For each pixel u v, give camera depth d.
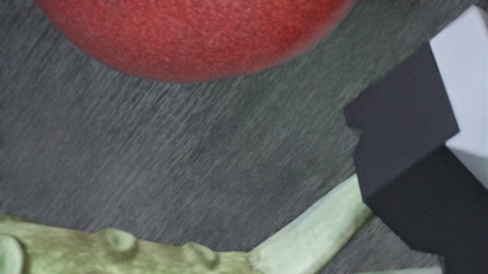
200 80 0.220
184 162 0.270
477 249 0.095
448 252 0.095
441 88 0.095
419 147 0.092
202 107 0.265
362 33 0.247
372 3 0.244
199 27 0.204
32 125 0.281
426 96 0.096
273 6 0.202
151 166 0.274
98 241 0.113
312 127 0.257
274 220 0.267
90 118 0.275
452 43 0.098
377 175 0.093
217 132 0.265
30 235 0.112
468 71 0.093
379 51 0.247
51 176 0.284
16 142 0.284
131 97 0.270
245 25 0.204
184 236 0.276
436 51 0.099
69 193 0.283
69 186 0.283
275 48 0.210
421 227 0.094
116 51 0.213
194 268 0.112
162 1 0.201
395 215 0.093
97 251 0.111
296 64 0.254
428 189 0.092
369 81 0.250
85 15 0.209
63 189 0.284
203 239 0.275
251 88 0.259
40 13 0.271
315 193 0.262
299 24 0.207
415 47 0.244
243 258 0.115
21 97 0.280
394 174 0.092
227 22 0.203
